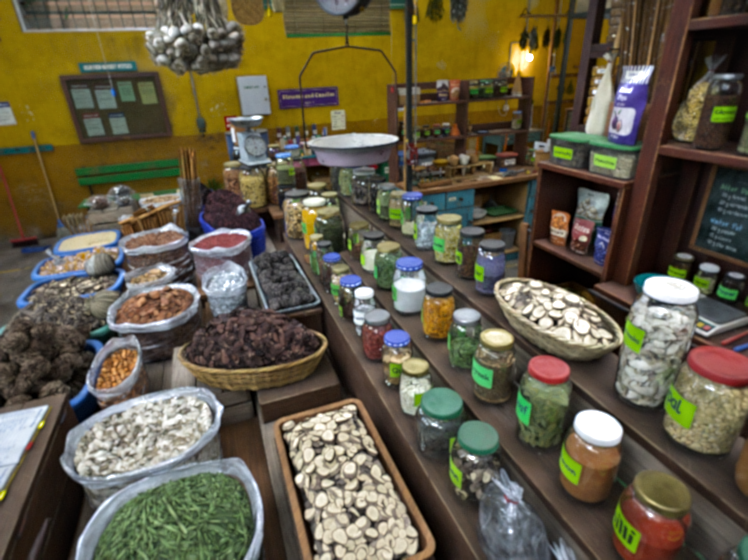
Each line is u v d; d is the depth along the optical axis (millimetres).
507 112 7231
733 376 558
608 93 1998
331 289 1438
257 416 1383
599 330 787
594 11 2131
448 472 838
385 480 846
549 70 6728
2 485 926
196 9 1442
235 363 1233
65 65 5015
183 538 747
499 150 6890
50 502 1004
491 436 735
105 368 1387
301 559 802
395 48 6206
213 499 821
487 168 4123
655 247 1963
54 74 5013
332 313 1404
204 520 775
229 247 1976
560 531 676
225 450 1262
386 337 1025
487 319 1000
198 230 2653
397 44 6194
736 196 1665
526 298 899
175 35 1377
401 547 740
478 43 6596
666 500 539
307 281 1635
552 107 7493
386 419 1042
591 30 2166
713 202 1746
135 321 1585
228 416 1341
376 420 1133
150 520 763
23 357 1355
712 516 575
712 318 1548
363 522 758
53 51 4929
